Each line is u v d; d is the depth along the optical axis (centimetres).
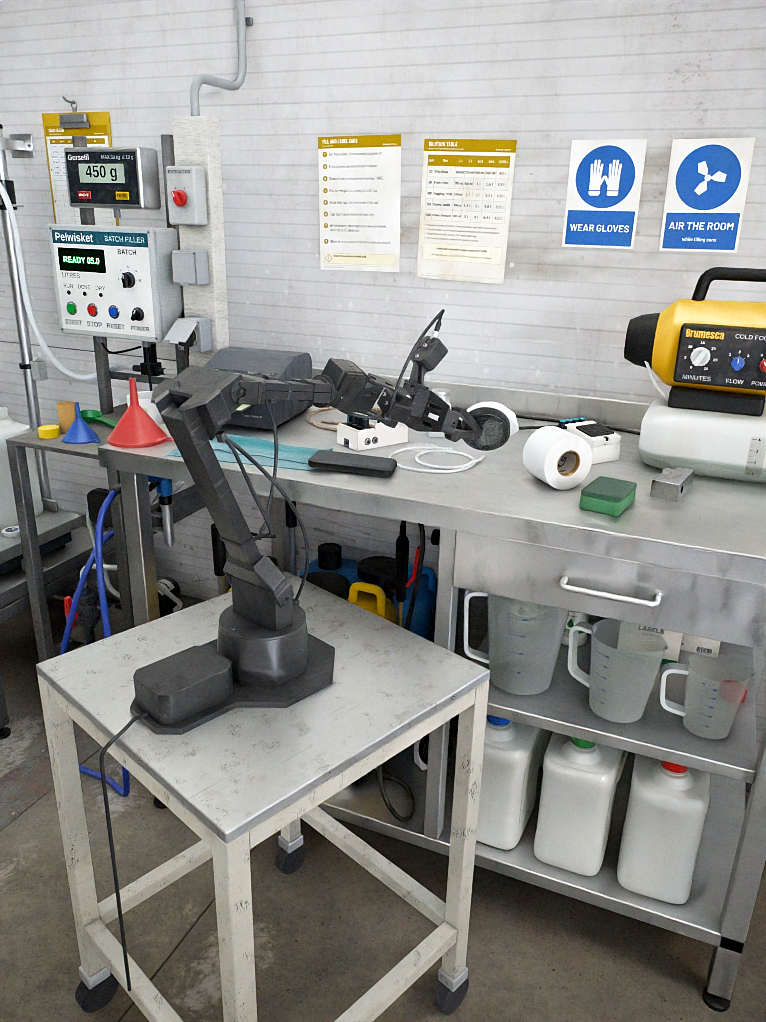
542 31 161.5
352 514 216.6
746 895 132.9
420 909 139.1
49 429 190.5
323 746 99.9
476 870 171.4
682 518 125.1
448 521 129.4
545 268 176.0
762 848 129.0
